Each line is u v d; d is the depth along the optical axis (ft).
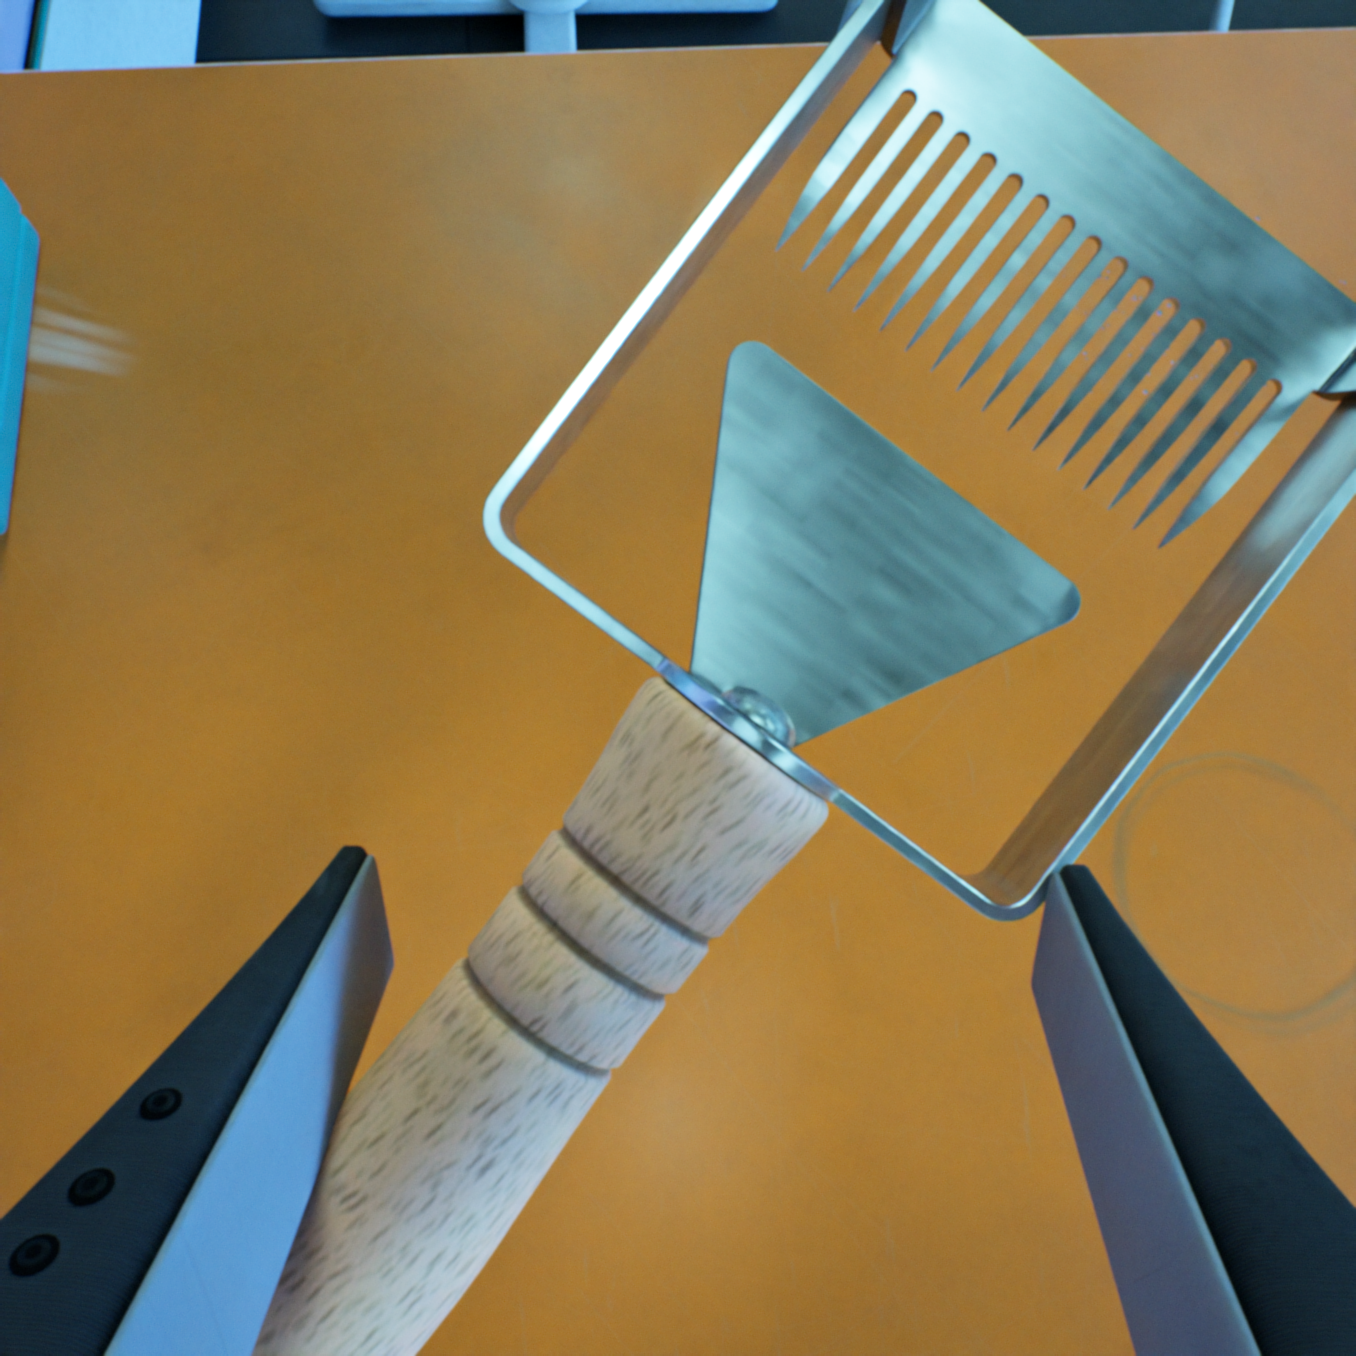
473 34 4.465
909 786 0.910
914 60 0.506
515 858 0.877
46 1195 0.308
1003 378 0.525
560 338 1.049
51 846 0.865
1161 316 1.086
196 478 0.982
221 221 1.080
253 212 1.085
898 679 0.519
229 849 0.870
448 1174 0.396
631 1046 0.425
